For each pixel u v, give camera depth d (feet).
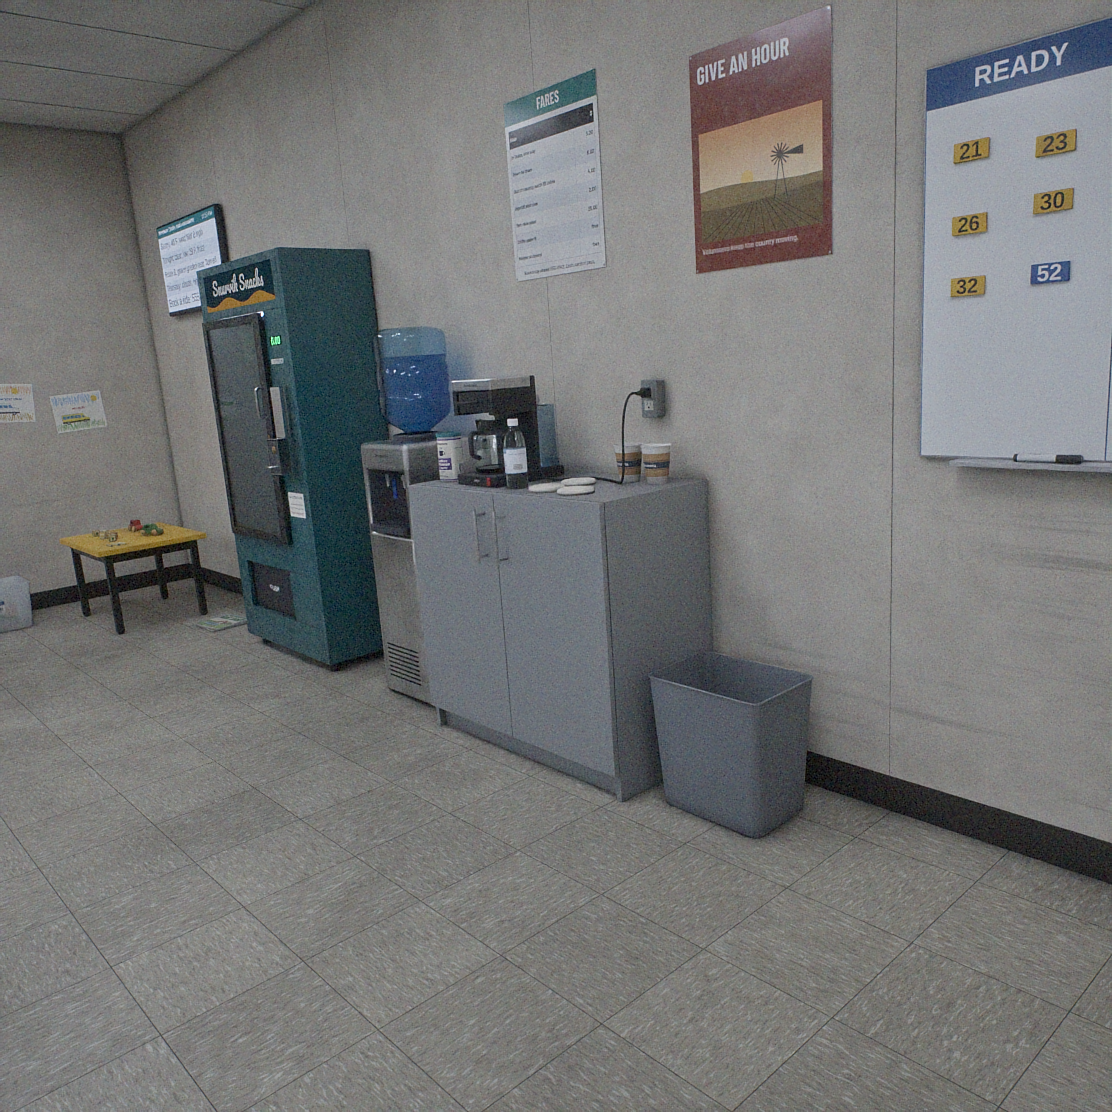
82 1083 5.563
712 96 8.012
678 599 8.795
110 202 17.920
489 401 9.197
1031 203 6.287
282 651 14.032
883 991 5.869
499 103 9.995
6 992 6.462
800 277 7.735
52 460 17.753
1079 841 6.925
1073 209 6.108
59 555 18.026
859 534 7.793
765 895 6.977
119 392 18.422
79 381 17.912
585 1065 5.429
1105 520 6.373
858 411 7.582
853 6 6.969
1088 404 6.267
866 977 6.008
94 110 16.229
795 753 7.928
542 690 9.031
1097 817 6.800
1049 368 6.404
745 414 8.413
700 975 6.138
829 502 7.946
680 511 8.668
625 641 8.359
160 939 6.954
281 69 13.138
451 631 10.023
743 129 7.851
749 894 7.003
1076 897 6.689
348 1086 5.395
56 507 17.893
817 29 7.201
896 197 7.009
